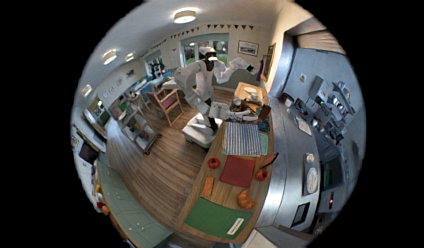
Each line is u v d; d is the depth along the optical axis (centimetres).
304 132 62.8
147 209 56.9
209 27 103.0
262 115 67.6
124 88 209.6
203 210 29.2
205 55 44.7
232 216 26.8
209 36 135.3
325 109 54.2
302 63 49.4
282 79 75.6
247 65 66.7
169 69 255.6
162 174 113.5
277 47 53.4
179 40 146.3
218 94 260.6
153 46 149.0
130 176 89.3
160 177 109.1
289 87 94.9
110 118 214.4
